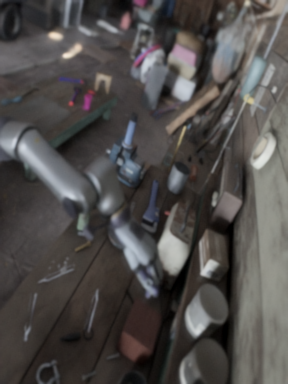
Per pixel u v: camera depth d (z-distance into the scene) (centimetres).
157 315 69.5
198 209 125.3
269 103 109.8
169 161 169.8
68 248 85.4
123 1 1130.4
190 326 63.9
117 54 622.4
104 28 748.0
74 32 605.9
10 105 234.1
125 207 55.5
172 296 87.8
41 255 178.7
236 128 179.1
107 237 95.8
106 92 336.0
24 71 379.8
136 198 116.6
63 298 73.2
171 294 88.3
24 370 56.8
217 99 355.8
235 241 85.6
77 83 322.2
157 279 57.1
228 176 99.1
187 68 474.0
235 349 54.4
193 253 85.2
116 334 71.9
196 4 1396.3
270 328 44.4
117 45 679.1
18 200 203.0
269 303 48.5
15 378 54.8
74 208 47.6
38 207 206.6
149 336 64.6
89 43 581.7
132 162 118.1
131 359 68.2
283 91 94.0
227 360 52.4
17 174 222.0
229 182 96.0
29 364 58.2
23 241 180.4
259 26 320.6
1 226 181.1
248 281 62.7
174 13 1463.5
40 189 220.7
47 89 282.4
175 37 730.9
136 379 62.0
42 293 71.7
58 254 82.4
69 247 85.8
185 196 132.5
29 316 65.9
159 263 59.5
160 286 88.8
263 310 49.7
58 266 79.5
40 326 65.4
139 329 64.9
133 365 67.7
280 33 140.1
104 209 53.7
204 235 85.6
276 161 75.3
